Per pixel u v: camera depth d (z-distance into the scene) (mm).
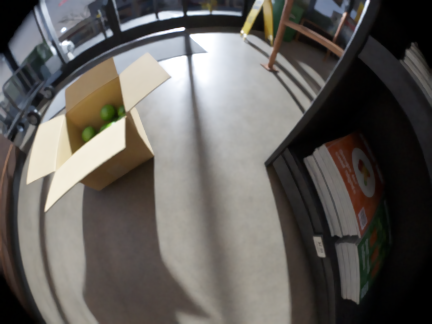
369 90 138
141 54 778
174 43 857
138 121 390
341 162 182
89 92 285
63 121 242
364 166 183
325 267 189
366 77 98
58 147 204
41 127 183
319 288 191
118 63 742
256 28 1300
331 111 190
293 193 302
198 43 850
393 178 145
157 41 928
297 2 871
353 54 64
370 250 111
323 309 144
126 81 278
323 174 222
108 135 198
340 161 183
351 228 147
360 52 55
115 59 803
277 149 325
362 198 152
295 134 246
